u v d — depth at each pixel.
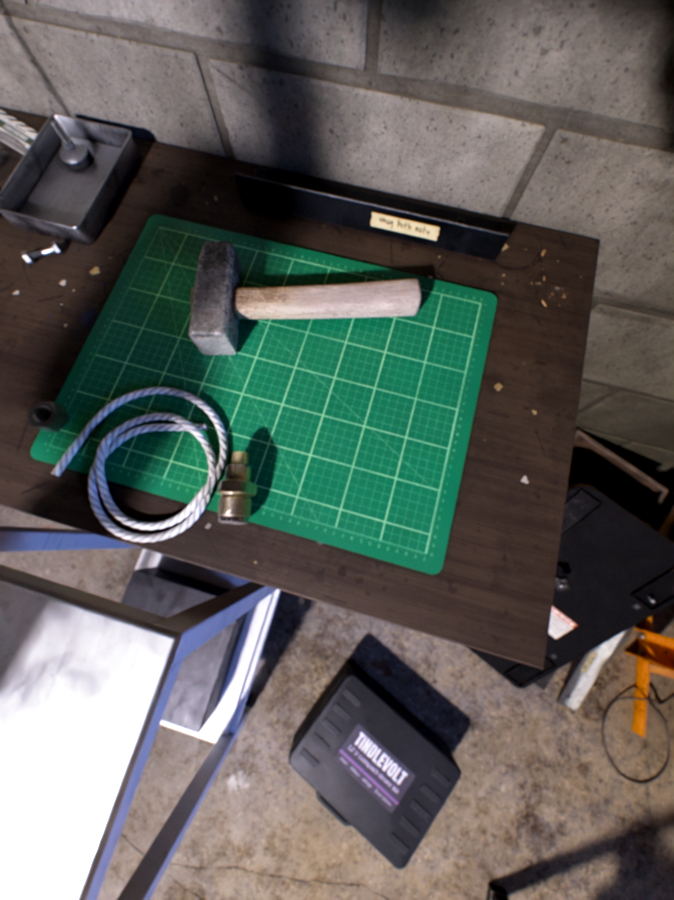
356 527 0.351
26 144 0.473
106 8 0.360
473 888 0.922
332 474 0.364
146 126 0.466
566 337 0.406
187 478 0.363
